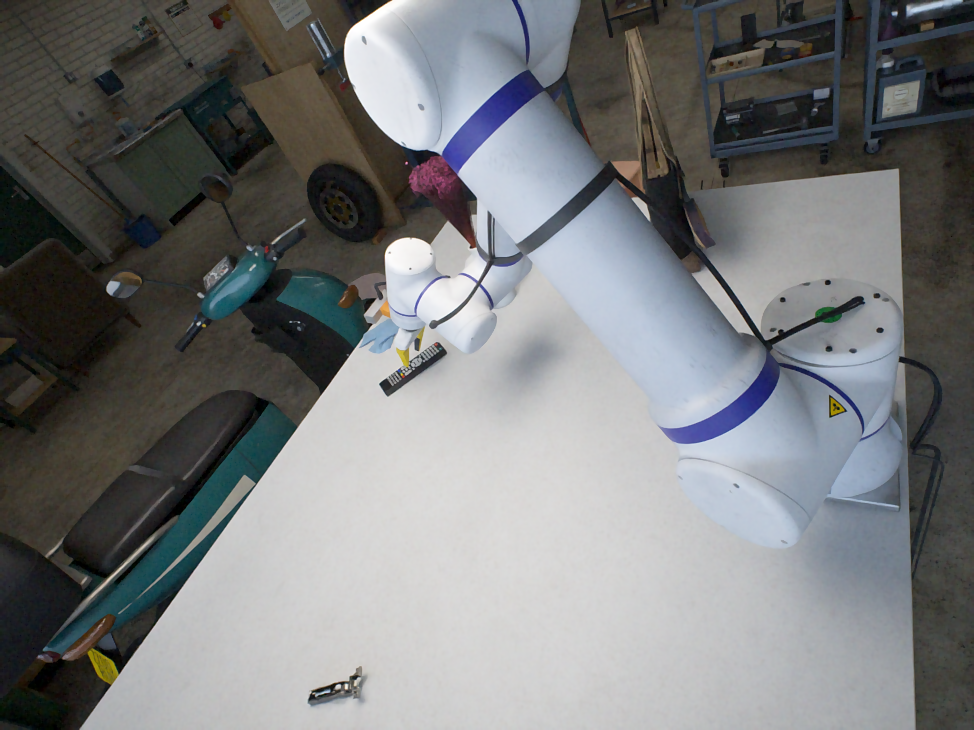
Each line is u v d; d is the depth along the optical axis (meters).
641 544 0.900
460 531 1.047
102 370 4.352
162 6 6.769
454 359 1.410
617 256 0.581
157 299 4.979
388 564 1.057
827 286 0.737
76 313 4.208
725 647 0.758
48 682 2.325
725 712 0.709
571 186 0.566
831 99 2.825
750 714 0.698
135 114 6.540
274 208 5.507
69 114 5.923
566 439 1.103
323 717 0.900
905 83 2.426
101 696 2.146
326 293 2.064
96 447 3.549
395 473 1.213
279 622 1.059
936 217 2.264
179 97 6.970
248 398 1.902
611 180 0.586
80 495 3.232
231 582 1.174
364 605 1.015
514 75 0.554
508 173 0.566
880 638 0.702
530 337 1.358
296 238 1.819
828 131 2.650
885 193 1.242
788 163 2.883
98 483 3.248
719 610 0.792
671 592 0.833
